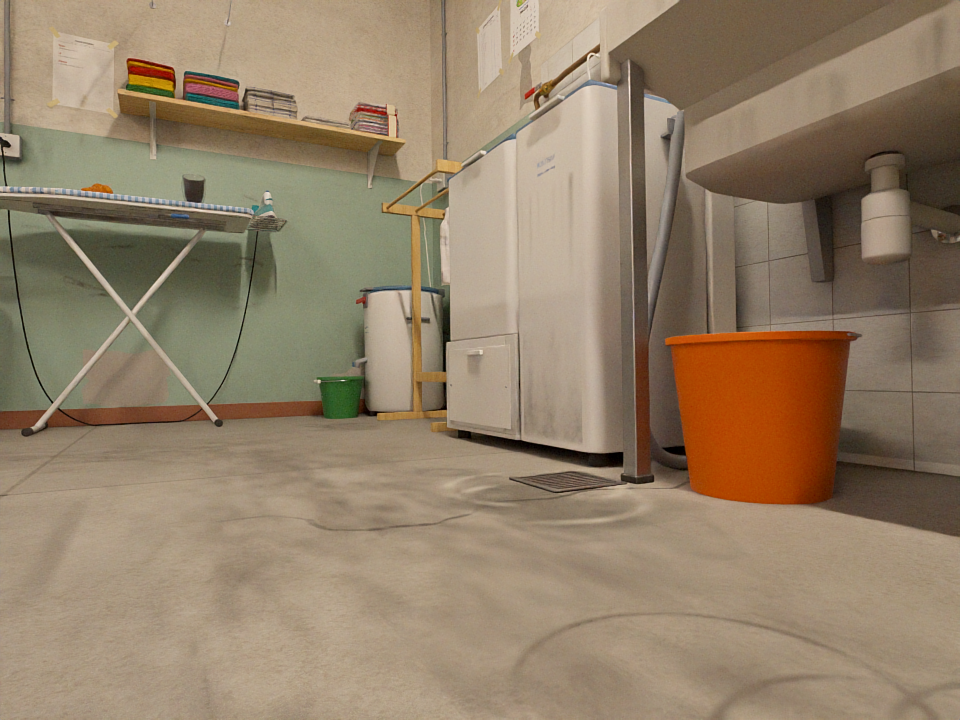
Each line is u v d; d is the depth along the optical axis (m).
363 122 2.854
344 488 1.045
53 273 2.422
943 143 0.925
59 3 2.451
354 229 2.999
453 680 0.390
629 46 1.036
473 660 0.417
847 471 1.147
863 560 0.620
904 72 0.800
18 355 2.364
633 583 0.563
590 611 0.499
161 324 2.596
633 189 1.060
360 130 2.849
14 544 0.722
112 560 0.654
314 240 2.906
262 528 0.781
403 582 0.573
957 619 0.473
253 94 2.638
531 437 1.415
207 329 2.680
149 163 2.588
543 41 2.252
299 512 0.869
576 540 0.707
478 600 0.526
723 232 1.389
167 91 2.477
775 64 0.969
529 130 1.418
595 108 1.227
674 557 0.638
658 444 1.157
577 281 1.255
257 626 0.478
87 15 2.495
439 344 2.804
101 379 2.491
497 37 2.562
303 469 1.259
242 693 0.378
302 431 2.088
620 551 0.662
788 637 0.446
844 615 0.484
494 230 1.570
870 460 1.212
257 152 2.794
